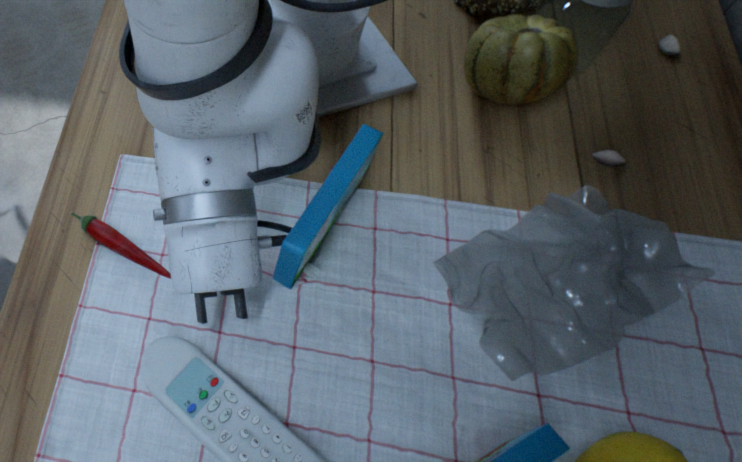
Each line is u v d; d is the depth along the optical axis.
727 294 0.560
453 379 0.541
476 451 0.512
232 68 0.394
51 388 0.571
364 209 0.635
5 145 1.784
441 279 0.589
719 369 0.528
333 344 0.567
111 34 0.796
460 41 0.740
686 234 0.592
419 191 0.642
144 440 0.539
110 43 0.788
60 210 0.668
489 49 0.636
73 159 0.701
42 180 1.711
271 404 0.545
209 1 0.340
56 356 0.586
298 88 0.434
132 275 0.620
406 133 0.680
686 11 0.733
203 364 0.544
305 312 0.585
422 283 0.588
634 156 0.641
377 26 0.763
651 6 0.742
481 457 0.510
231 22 0.362
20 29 2.022
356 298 0.587
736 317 0.549
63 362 0.581
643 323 0.553
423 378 0.541
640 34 0.722
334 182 0.567
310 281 0.599
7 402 0.568
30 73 1.919
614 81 0.691
